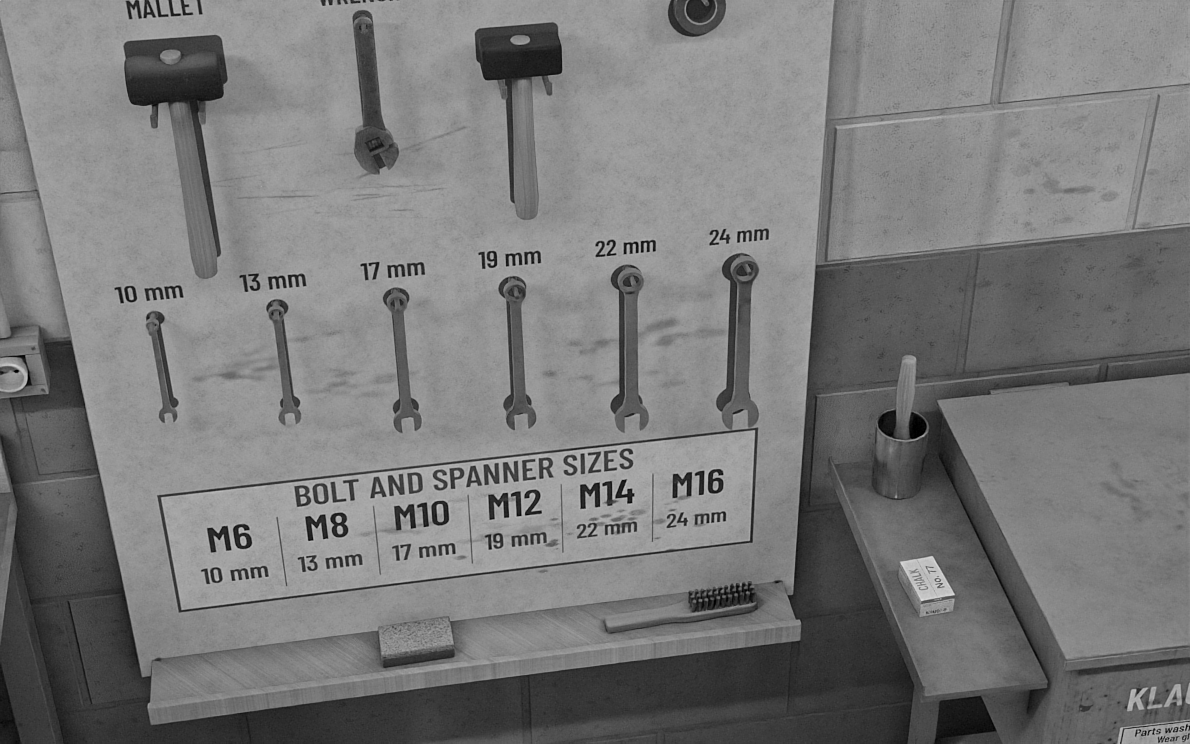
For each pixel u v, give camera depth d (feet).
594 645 9.543
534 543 9.572
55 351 8.552
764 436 9.404
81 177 7.989
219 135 7.974
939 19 8.285
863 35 8.270
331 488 9.159
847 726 10.846
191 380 8.666
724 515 9.667
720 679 10.466
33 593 9.335
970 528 9.035
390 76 7.938
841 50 8.295
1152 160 8.903
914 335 9.282
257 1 7.657
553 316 8.779
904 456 9.033
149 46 7.698
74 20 7.588
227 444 8.907
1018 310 9.293
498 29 7.892
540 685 10.272
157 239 8.215
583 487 9.410
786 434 9.419
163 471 8.939
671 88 8.182
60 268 8.224
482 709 10.305
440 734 10.363
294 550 9.346
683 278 8.771
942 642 8.446
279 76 7.860
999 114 8.619
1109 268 9.230
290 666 9.551
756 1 8.008
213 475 9.000
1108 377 9.633
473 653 9.602
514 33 7.914
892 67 8.386
